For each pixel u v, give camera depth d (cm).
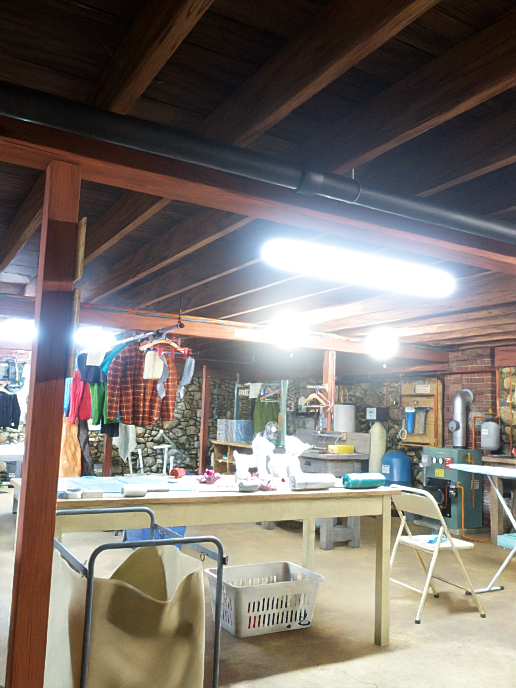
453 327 585.2
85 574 175.9
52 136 180.6
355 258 334.9
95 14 166.6
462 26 165.8
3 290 574.8
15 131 175.5
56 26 172.6
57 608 206.8
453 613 386.0
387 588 329.9
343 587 435.4
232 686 270.1
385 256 374.3
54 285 180.0
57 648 200.3
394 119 193.4
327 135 225.2
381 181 258.8
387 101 197.2
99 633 184.1
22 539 170.3
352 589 431.2
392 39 172.7
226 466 778.1
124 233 308.0
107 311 547.5
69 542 545.2
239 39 175.4
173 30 142.4
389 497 335.6
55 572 215.1
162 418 588.8
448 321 538.2
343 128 216.9
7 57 189.1
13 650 167.0
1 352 960.9
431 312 501.8
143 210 275.6
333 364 668.4
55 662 201.7
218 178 207.3
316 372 1006.5
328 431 637.2
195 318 562.7
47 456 175.3
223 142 207.2
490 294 452.1
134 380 575.2
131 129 172.8
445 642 334.6
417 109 184.7
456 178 222.4
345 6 151.6
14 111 159.3
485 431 673.5
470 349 728.4
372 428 817.0
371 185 216.8
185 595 198.9
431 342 717.3
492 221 246.8
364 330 636.5
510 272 297.1
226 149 187.7
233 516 288.4
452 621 370.4
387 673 290.6
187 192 206.3
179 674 193.7
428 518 703.2
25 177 287.9
